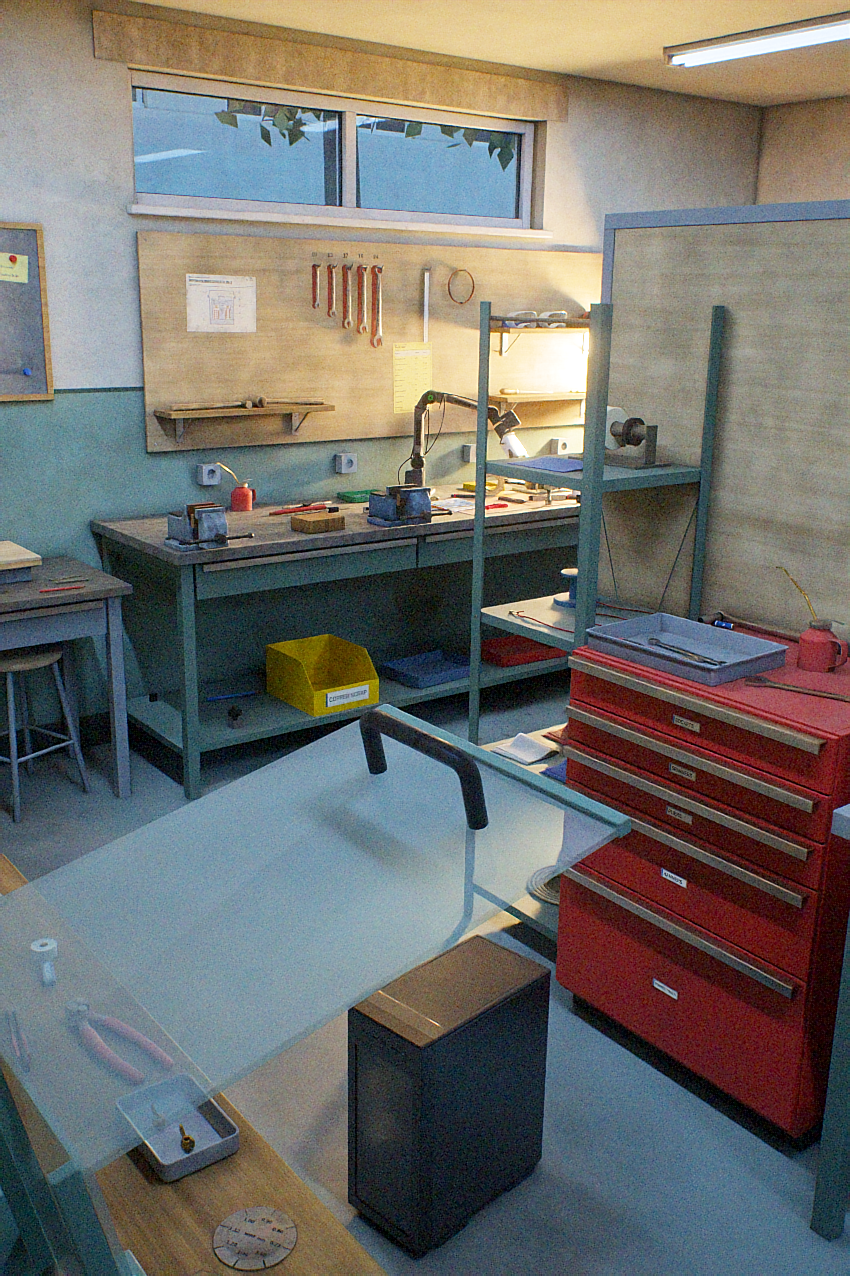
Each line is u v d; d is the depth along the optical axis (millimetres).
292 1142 2546
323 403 4883
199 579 4073
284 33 4554
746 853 2459
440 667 5208
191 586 4058
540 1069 2405
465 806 543
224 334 4660
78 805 4194
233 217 4555
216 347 4652
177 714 4583
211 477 4754
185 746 4209
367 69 4793
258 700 4756
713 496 3069
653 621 2921
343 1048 2867
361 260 4955
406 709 5227
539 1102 2428
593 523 2836
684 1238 2305
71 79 4127
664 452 3177
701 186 6080
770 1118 2517
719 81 5516
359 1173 2313
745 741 2417
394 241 5057
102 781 4403
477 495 3147
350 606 5349
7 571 4036
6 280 4136
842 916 2407
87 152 4215
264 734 4436
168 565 4093
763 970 2448
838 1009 2201
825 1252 2278
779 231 2797
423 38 4706
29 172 4113
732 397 2975
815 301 2749
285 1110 2646
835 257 2692
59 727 4641
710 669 2516
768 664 2636
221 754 4680
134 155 4402
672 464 3095
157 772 4494
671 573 3204
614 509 3354
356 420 5118
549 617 3171
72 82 4132
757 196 6331
